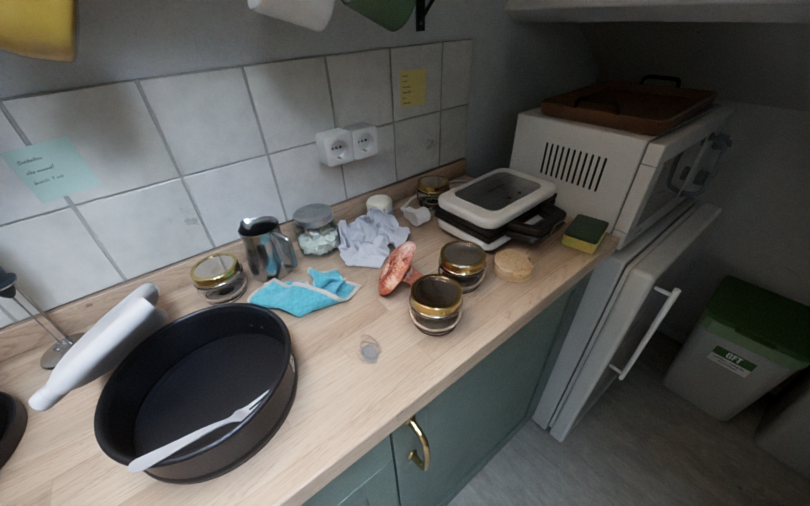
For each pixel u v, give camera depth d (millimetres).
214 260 585
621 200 685
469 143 970
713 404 1210
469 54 802
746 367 1068
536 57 976
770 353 995
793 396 1054
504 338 528
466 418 706
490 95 931
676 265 802
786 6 477
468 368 490
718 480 1072
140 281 575
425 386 439
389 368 464
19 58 389
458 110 866
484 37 820
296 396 435
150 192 530
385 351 487
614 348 826
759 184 1100
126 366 403
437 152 890
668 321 1527
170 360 462
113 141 473
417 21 683
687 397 1280
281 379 376
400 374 455
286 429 401
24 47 287
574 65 1115
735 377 1109
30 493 353
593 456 1152
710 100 751
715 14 551
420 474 663
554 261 639
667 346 1503
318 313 556
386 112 735
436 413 579
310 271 587
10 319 491
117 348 361
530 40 927
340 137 647
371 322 534
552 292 573
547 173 802
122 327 343
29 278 483
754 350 1025
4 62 384
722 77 973
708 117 722
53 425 415
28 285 486
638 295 720
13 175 424
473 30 790
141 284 578
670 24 851
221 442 322
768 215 1111
